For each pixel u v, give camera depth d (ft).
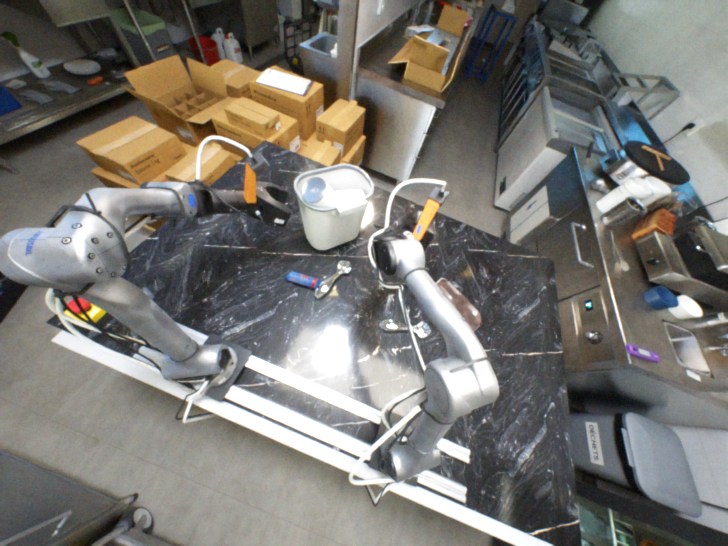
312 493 3.754
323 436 1.911
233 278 2.516
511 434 2.286
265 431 1.939
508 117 10.110
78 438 3.549
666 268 3.267
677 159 5.300
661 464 3.155
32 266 0.761
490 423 2.298
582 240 4.161
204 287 2.410
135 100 7.507
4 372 3.750
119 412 3.783
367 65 5.375
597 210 4.213
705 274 3.080
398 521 3.788
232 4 8.697
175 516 3.354
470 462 2.104
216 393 1.898
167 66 4.418
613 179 4.769
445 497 1.946
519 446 2.247
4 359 3.827
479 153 10.060
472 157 9.786
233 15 8.970
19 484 2.595
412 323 2.663
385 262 1.320
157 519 3.307
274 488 3.697
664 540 2.714
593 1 11.284
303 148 5.243
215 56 8.763
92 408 3.744
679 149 5.344
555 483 2.152
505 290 3.165
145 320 1.148
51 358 3.950
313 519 3.611
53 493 2.661
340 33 4.615
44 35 6.291
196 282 2.419
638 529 2.717
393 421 2.044
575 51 9.420
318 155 4.672
